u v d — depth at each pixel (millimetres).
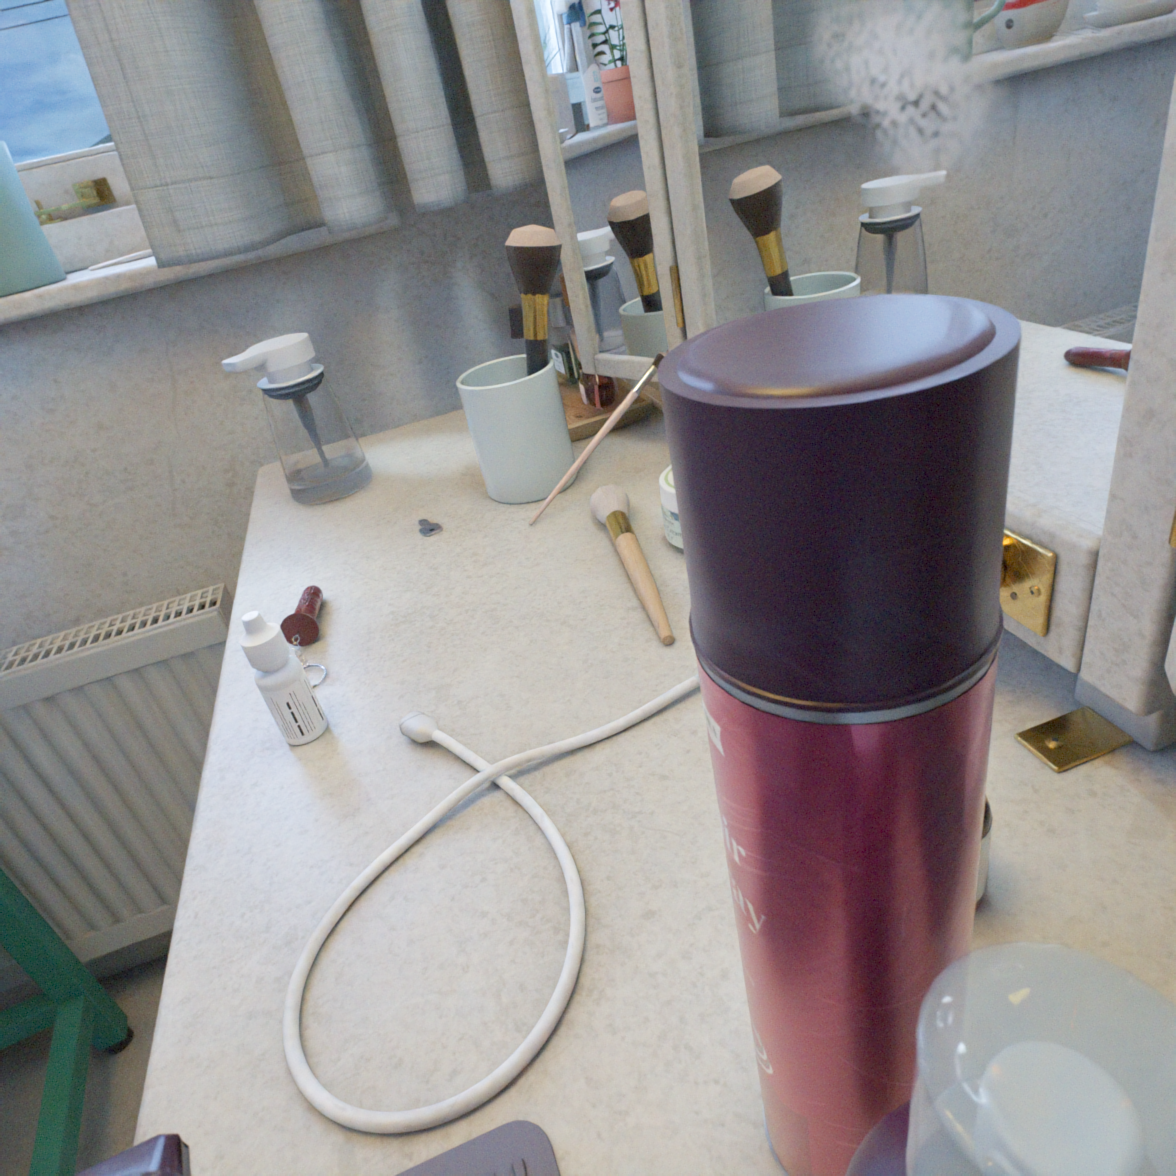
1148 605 272
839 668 117
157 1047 299
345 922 330
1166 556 260
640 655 447
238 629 566
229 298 908
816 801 132
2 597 982
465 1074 267
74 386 903
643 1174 232
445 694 452
